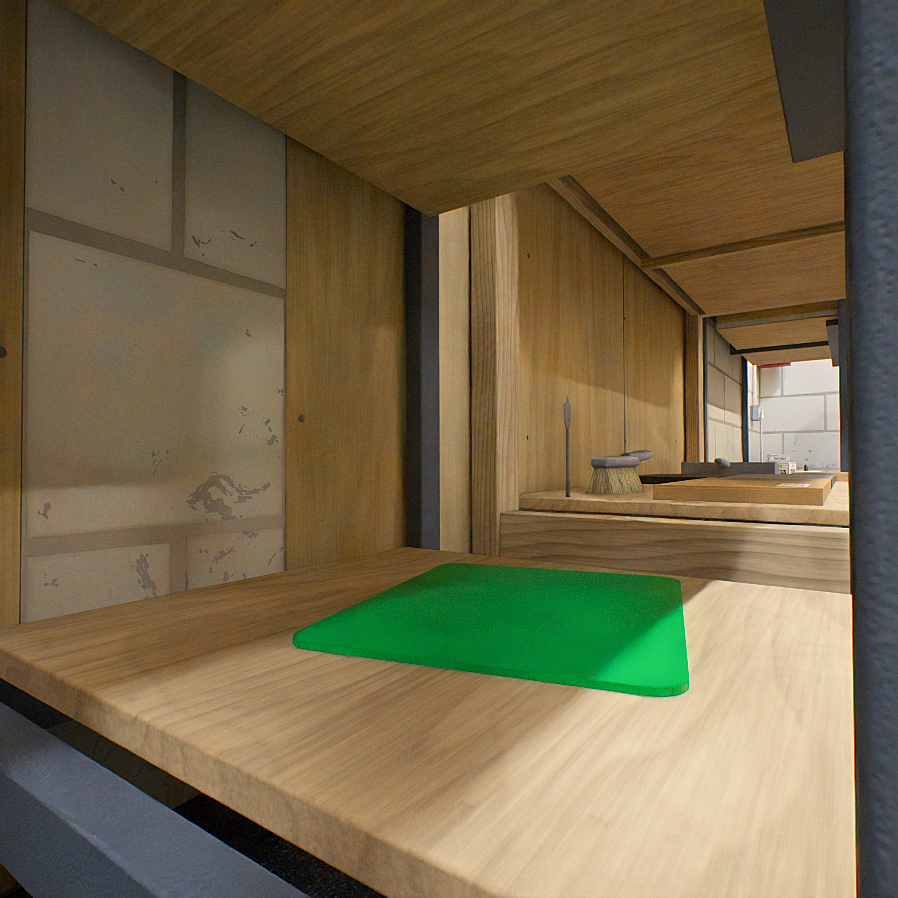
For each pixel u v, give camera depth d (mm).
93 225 424
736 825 167
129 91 447
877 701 67
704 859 153
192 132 489
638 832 164
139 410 450
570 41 386
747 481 913
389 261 698
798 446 3524
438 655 300
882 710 67
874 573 67
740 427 2995
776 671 288
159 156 466
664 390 1746
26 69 392
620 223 1161
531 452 1006
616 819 170
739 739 218
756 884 144
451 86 432
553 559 765
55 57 405
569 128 488
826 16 318
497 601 414
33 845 215
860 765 69
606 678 268
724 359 2612
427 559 615
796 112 406
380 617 373
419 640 325
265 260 549
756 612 399
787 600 432
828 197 1048
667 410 1772
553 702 252
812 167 940
